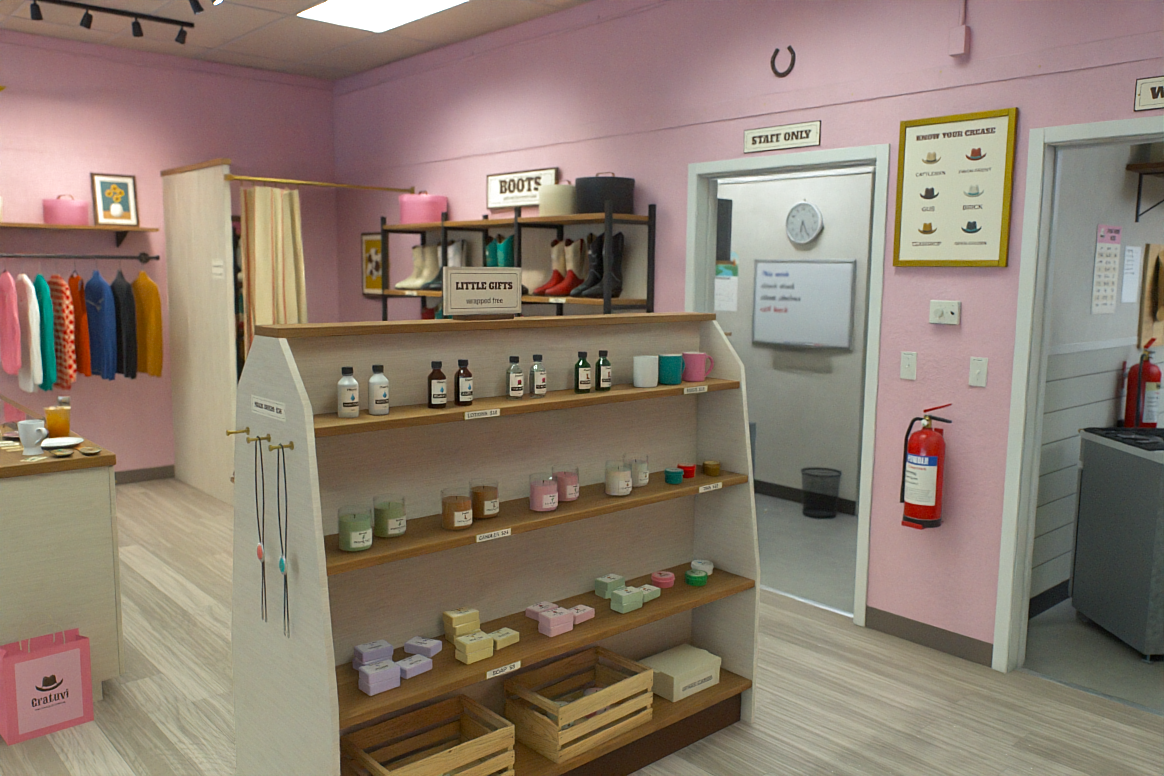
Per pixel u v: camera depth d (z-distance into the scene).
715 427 3.292
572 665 3.029
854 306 5.986
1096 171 4.289
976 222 3.654
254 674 2.495
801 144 4.240
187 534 5.496
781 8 4.267
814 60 4.159
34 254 5.942
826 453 6.227
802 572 4.931
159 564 4.939
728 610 3.310
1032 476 3.662
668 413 3.248
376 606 2.545
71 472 3.252
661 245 4.941
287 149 7.284
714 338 3.264
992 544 3.722
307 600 2.210
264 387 2.304
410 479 2.576
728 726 3.251
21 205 6.135
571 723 2.827
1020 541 3.661
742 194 6.586
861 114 4.011
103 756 3.004
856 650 3.919
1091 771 2.983
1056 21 3.394
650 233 4.943
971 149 3.647
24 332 5.959
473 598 2.764
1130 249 4.662
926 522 3.761
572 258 5.245
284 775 2.393
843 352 6.072
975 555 3.779
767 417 6.569
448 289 2.595
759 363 6.586
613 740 2.824
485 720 2.842
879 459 4.071
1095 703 3.458
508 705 2.834
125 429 6.705
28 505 3.174
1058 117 3.417
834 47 4.079
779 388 6.473
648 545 3.249
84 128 6.331
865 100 3.992
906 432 3.848
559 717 2.665
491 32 5.880
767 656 3.847
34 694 3.101
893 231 3.940
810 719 3.309
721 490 3.293
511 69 5.765
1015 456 3.615
